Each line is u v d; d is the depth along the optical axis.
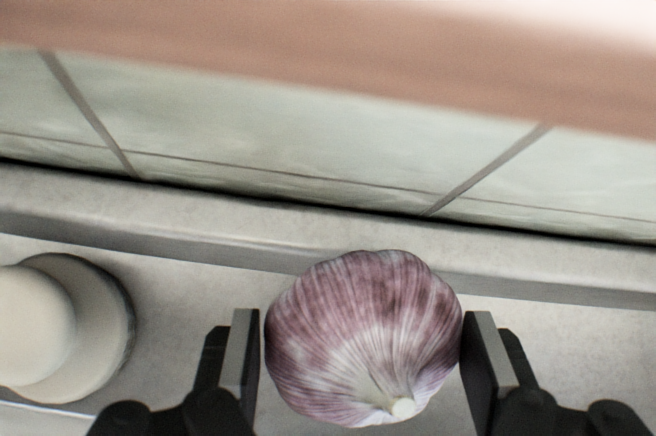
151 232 0.226
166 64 0.059
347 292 0.188
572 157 0.160
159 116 0.159
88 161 0.214
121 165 0.215
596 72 0.052
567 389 0.322
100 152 0.200
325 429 0.297
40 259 0.260
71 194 0.222
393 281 0.191
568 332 0.330
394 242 0.239
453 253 0.242
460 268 0.242
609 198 0.195
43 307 0.212
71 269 0.261
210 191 0.240
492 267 0.243
